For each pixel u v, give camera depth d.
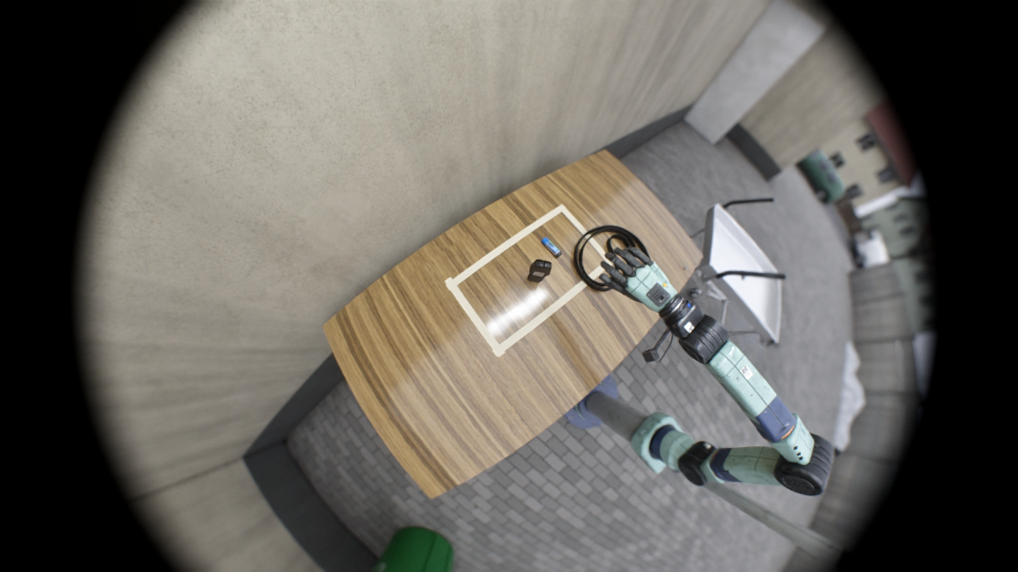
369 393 0.603
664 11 0.318
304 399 0.983
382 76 0.251
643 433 0.605
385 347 0.646
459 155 0.602
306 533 0.628
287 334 0.557
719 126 2.012
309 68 0.151
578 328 0.686
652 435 0.572
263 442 0.814
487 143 0.636
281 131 0.195
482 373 0.641
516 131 0.669
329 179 0.352
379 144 0.382
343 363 0.622
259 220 0.269
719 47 0.728
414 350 0.649
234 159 0.155
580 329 0.686
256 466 0.701
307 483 0.980
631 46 0.486
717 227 0.937
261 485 0.633
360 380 0.612
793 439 0.115
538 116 0.660
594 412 1.070
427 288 0.701
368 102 0.279
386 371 0.626
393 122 0.359
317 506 0.885
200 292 0.206
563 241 0.763
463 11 0.206
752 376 0.193
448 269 0.720
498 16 0.244
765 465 0.164
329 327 0.650
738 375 0.208
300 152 0.254
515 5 0.229
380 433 0.570
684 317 0.278
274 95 0.142
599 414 1.004
